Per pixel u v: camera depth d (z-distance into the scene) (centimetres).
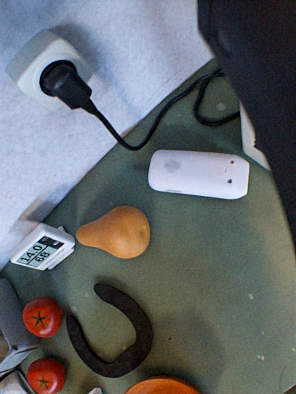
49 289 42.6
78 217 41.7
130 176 38.5
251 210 30.3
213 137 33.5
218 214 32.2
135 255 32.9
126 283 36.6
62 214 43.3
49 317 36.4
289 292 26.9
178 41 29.1
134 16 23.0
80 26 21.2
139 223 31.6
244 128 23.9
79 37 22.3
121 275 37.1
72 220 42.2
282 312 26.9
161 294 34.2
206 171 29.1
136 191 37.8
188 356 31.3
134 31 24.8
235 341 29.0
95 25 21.9
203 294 31.7
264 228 29.3
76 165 39.4
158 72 32.5
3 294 42.9
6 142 28.4
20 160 32.0
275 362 26.2
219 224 31.9
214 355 29.9
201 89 34.3
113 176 39.8
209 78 34.0
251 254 29.7
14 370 44.5
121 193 38.8
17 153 30.8
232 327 29.5
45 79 19.5
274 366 26.2
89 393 34.5
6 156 30.1
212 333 30.5
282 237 28.1
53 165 36.5
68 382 38.8
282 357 25.9
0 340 42.0
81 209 41.7
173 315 33.1
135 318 34.4
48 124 30.1
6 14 16.2
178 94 36.6
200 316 31.5
